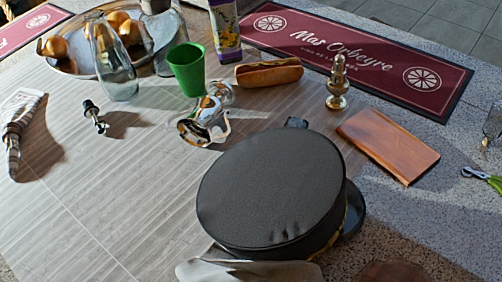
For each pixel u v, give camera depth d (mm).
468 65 872
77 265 609
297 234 493
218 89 801
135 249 623
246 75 834
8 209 698
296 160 556
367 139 726
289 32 1010
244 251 504
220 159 598
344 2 2937
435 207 626
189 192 694
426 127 750
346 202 592
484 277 533
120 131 817
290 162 557
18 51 1110
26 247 637
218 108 760
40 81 979
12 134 792
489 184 644
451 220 606
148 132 807
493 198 624
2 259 624
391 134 729
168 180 716
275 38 996
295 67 838
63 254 624
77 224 665
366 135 733
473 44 2460
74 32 1137
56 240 644
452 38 2520
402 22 2690
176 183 710
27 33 1175
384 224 616
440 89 815
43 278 595
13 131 792
